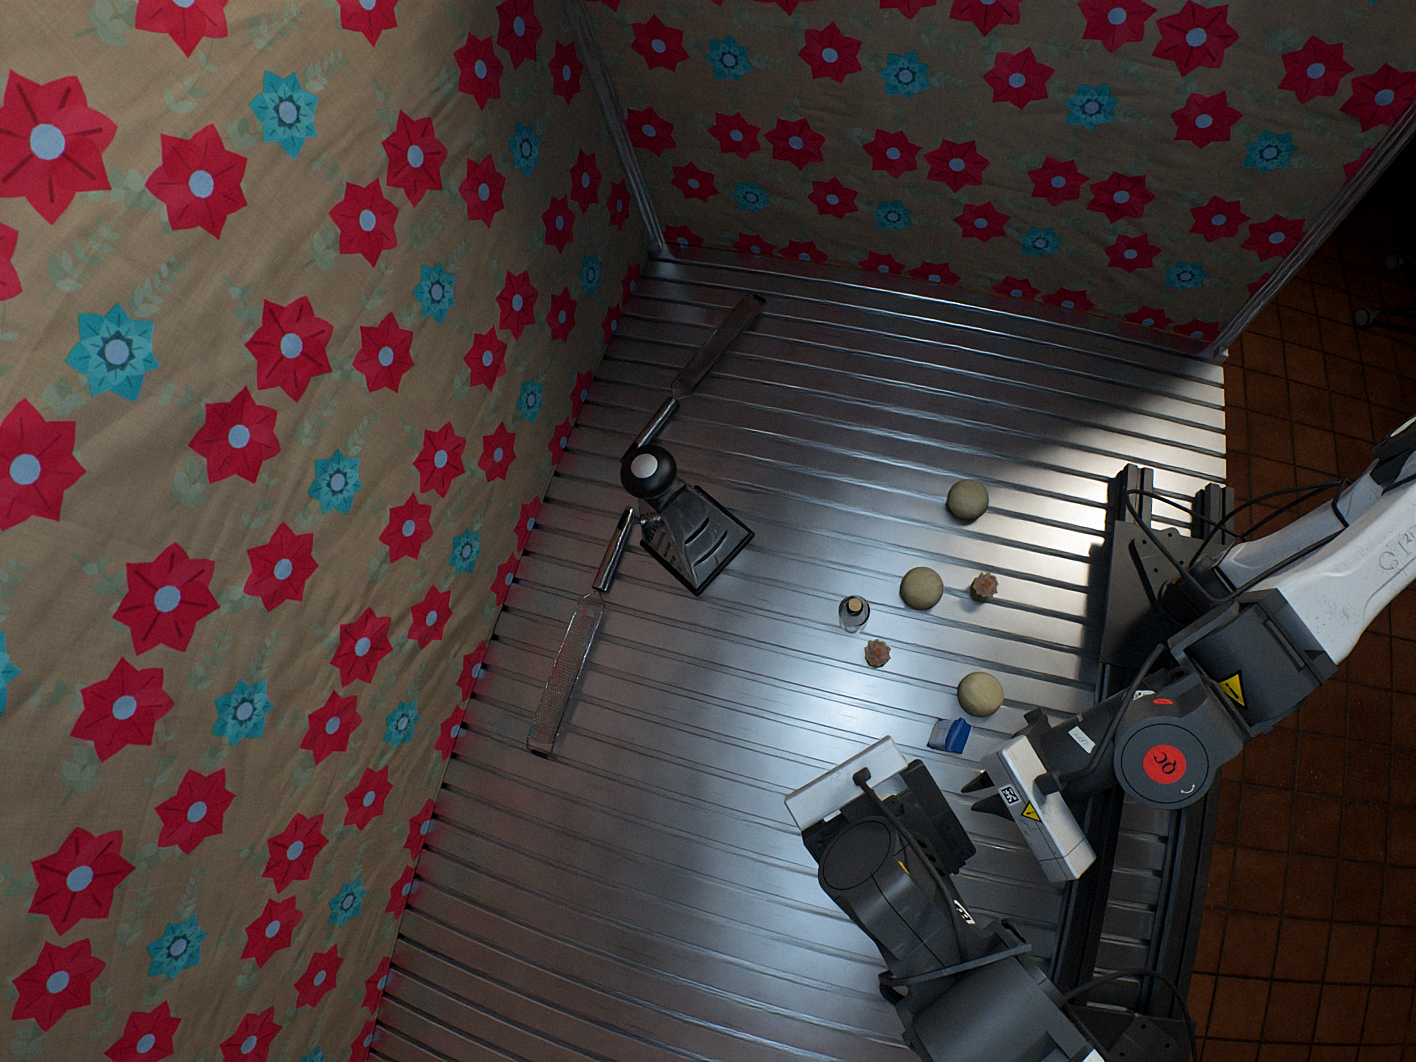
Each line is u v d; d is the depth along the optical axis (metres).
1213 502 0.773
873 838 0.340
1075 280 0.875
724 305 0.968
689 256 1.008
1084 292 0.892
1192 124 0.591
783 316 0.956
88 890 0.303
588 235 0.818
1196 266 0.777
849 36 0.612
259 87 0.331
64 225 0.241
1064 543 0.808
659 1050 0.633
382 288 0.505
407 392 0.570
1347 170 0.565
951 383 0.898
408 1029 0.643
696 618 0.804
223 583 0.409
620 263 0.927
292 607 0.481
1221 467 0.831
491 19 0.519
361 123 0.426
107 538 0.312
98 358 0.284
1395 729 1.344
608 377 0.936
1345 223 1.904
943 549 0.815
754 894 0.698
